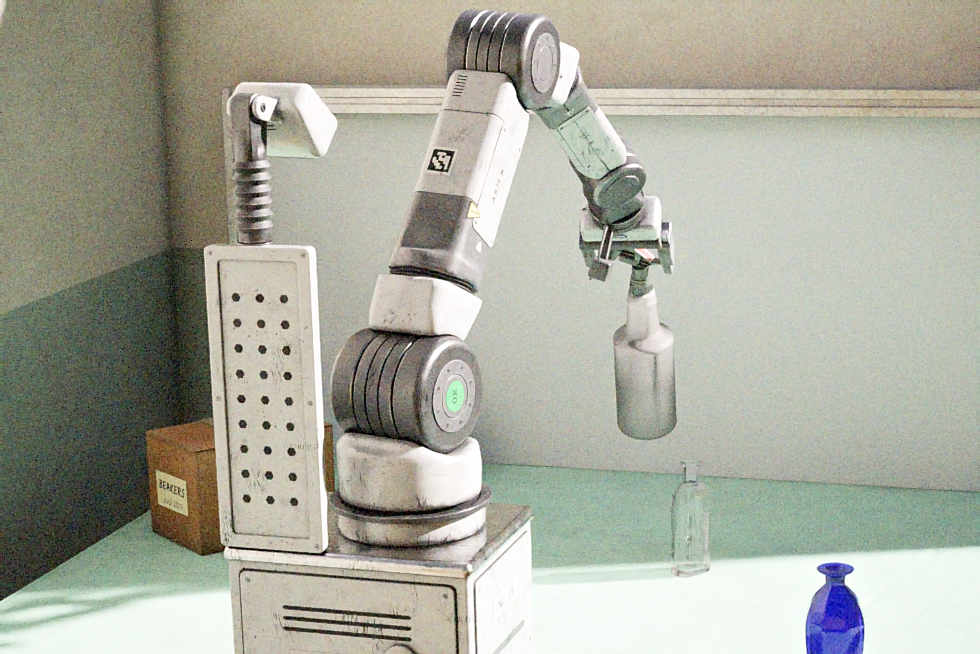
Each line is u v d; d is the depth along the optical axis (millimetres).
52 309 3061
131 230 3295
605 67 3161
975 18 2987
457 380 2050
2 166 2910
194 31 3347
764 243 3084
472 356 2071
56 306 3072
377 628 2024
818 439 3119
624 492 3115
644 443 3207
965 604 2589
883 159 3003
